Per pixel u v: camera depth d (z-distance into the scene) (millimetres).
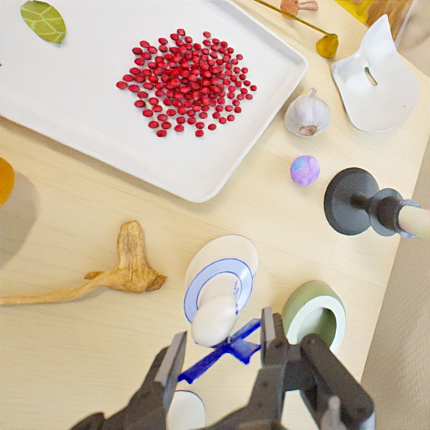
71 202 182
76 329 169
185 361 192
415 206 205
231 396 201
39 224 172
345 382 107
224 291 163
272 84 277
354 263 280
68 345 166
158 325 190
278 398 105
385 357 403
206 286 172
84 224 183
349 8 740
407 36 1318
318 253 262
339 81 320
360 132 326
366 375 413
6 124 175
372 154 328
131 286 177
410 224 181
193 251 211
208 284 173
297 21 318
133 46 221
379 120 321
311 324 233
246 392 206
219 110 238
